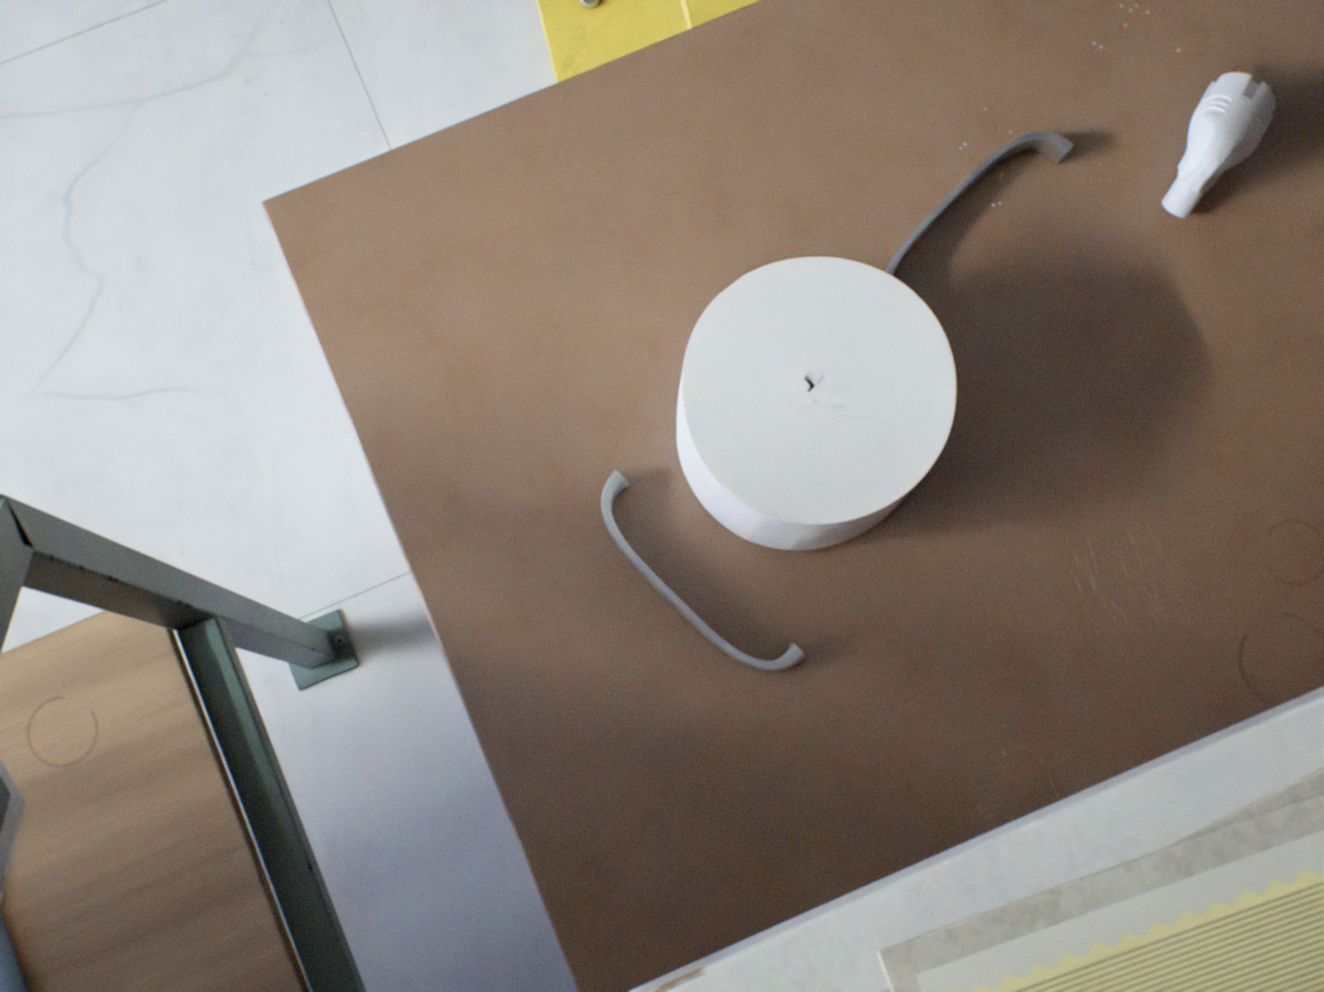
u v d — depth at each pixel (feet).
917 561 3.157
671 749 3.104
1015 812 3.092
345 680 5.563
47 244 5.766
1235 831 1.299
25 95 5.841
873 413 2.872
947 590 3.149
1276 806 1.309
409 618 5.593
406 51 5.874
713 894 3.067
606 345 3.212
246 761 3.899
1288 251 3.247
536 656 3.126
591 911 3.062
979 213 3.253
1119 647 3.136
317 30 5.882
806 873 3.074
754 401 2.873
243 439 5.675
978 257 3.241
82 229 5.775
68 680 3.864
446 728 5.543
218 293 5.746
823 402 2.873
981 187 3.261
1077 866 1.309
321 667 5.549
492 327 3.215
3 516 2.688
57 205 5.786
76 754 3.840
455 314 3.218
